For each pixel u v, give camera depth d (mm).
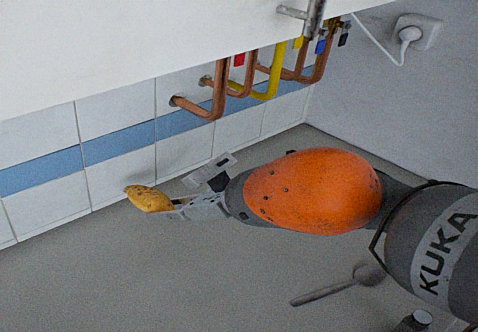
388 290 745
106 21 317
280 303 725
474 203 369
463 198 379
